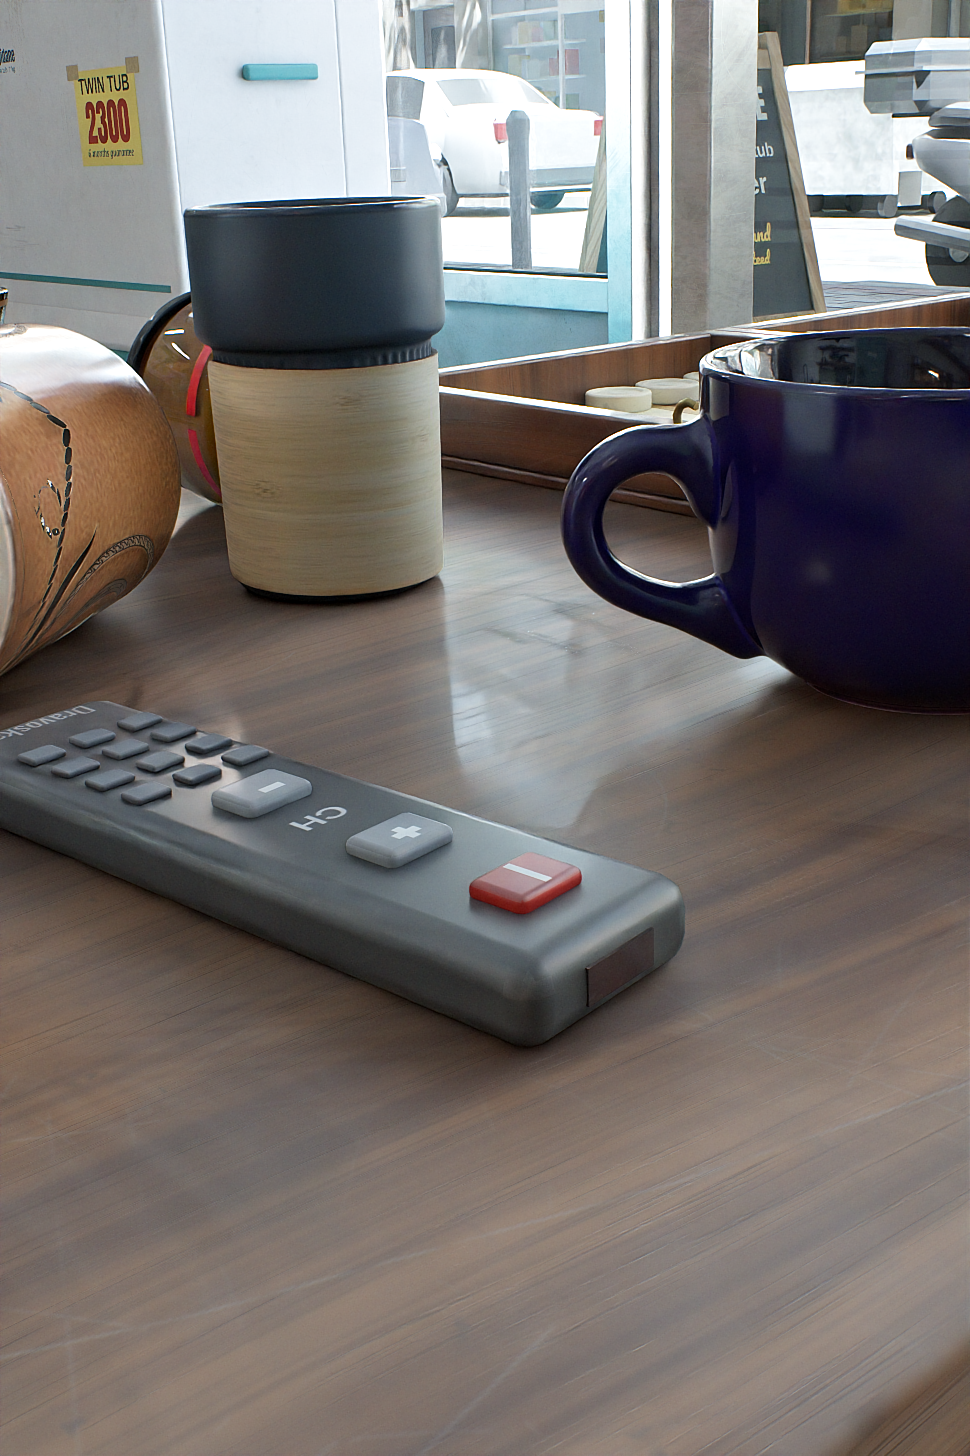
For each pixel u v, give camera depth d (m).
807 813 0.345
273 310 0.477
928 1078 0.248
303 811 0.313
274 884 0.288
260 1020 0.272
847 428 0.357
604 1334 0.198
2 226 3.050
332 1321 0.202
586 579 0.407
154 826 0.311
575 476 0.401
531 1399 0.188
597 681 0.434
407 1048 0.262
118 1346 0.199
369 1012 0.273
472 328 3.384
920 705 0.394
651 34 2.855
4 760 0.346
